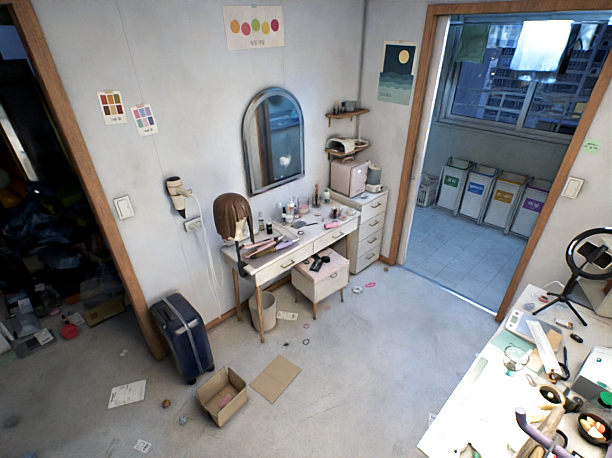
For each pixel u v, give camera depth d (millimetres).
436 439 1179
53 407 2041
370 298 2838
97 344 2447
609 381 1210
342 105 2523
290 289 2945
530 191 3336
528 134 3430
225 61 1838
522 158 3530
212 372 2240
